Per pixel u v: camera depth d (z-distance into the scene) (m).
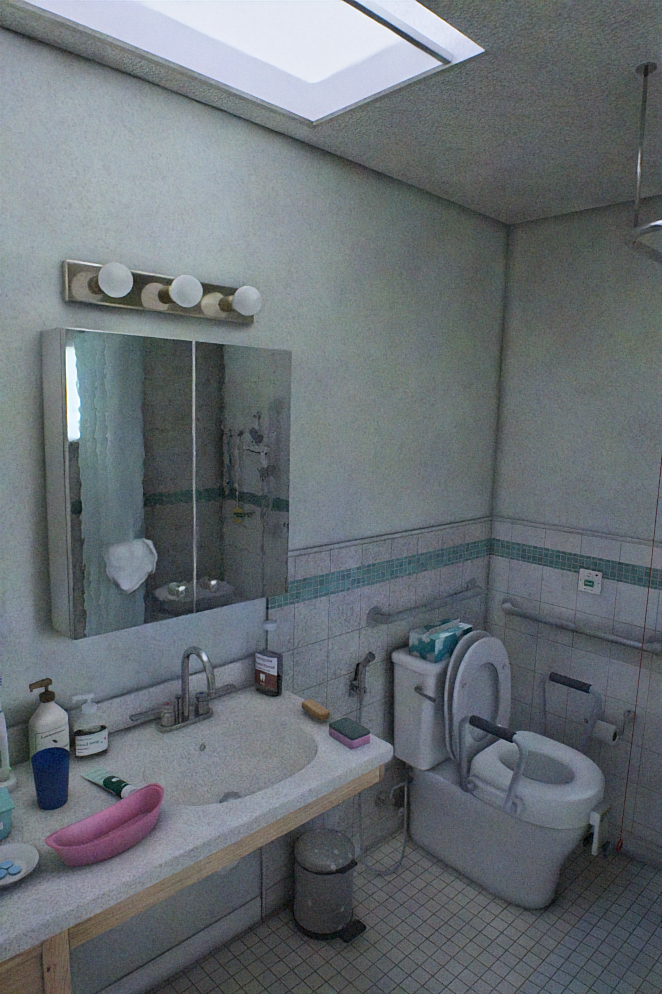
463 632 2.337
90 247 1.457
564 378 2.477
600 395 2.380
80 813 1.298
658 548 2.262
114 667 1.628
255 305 1.628
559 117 1.628
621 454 2.341
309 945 1.985
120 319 1.528
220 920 1.971
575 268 2.408
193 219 1.626
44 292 1.401
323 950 1.967
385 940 2.011
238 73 1.479
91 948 1.676
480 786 2.099
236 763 1.702
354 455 2.135
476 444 2.618
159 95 1.521
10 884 1.077
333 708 2.203
